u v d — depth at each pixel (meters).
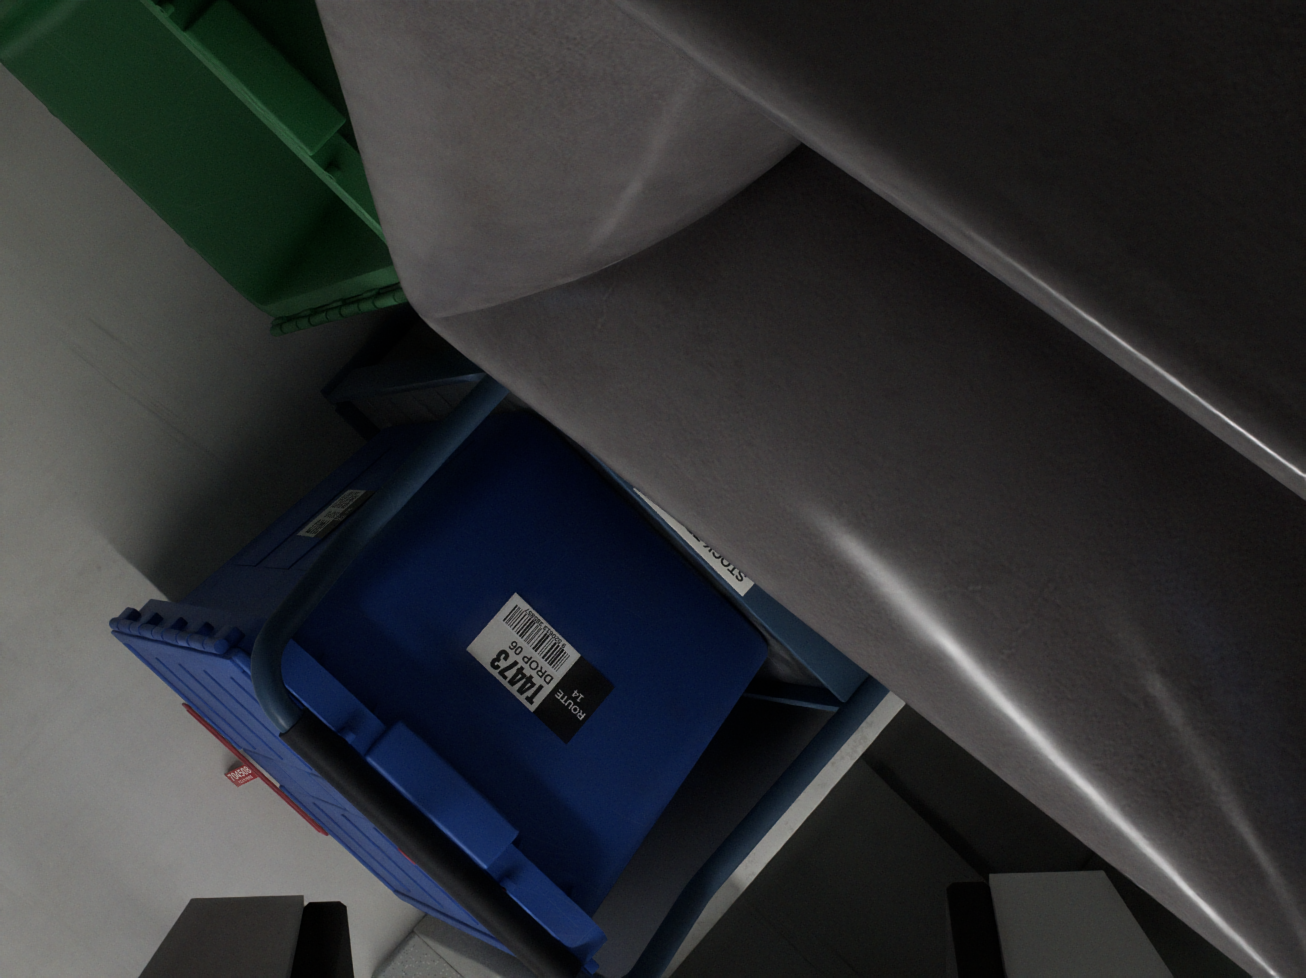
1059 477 1.659
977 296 1.670
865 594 1.719
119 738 2.879
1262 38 1.133
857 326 1.682
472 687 2.353
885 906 3.052
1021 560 1.669
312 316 2.638
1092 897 0.140
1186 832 1.674
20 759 2.851
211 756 2.906
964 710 1.717
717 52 1.162
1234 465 1.660
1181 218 1.113
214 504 2.909
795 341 1.694
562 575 2.388
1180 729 1.663
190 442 2.902
